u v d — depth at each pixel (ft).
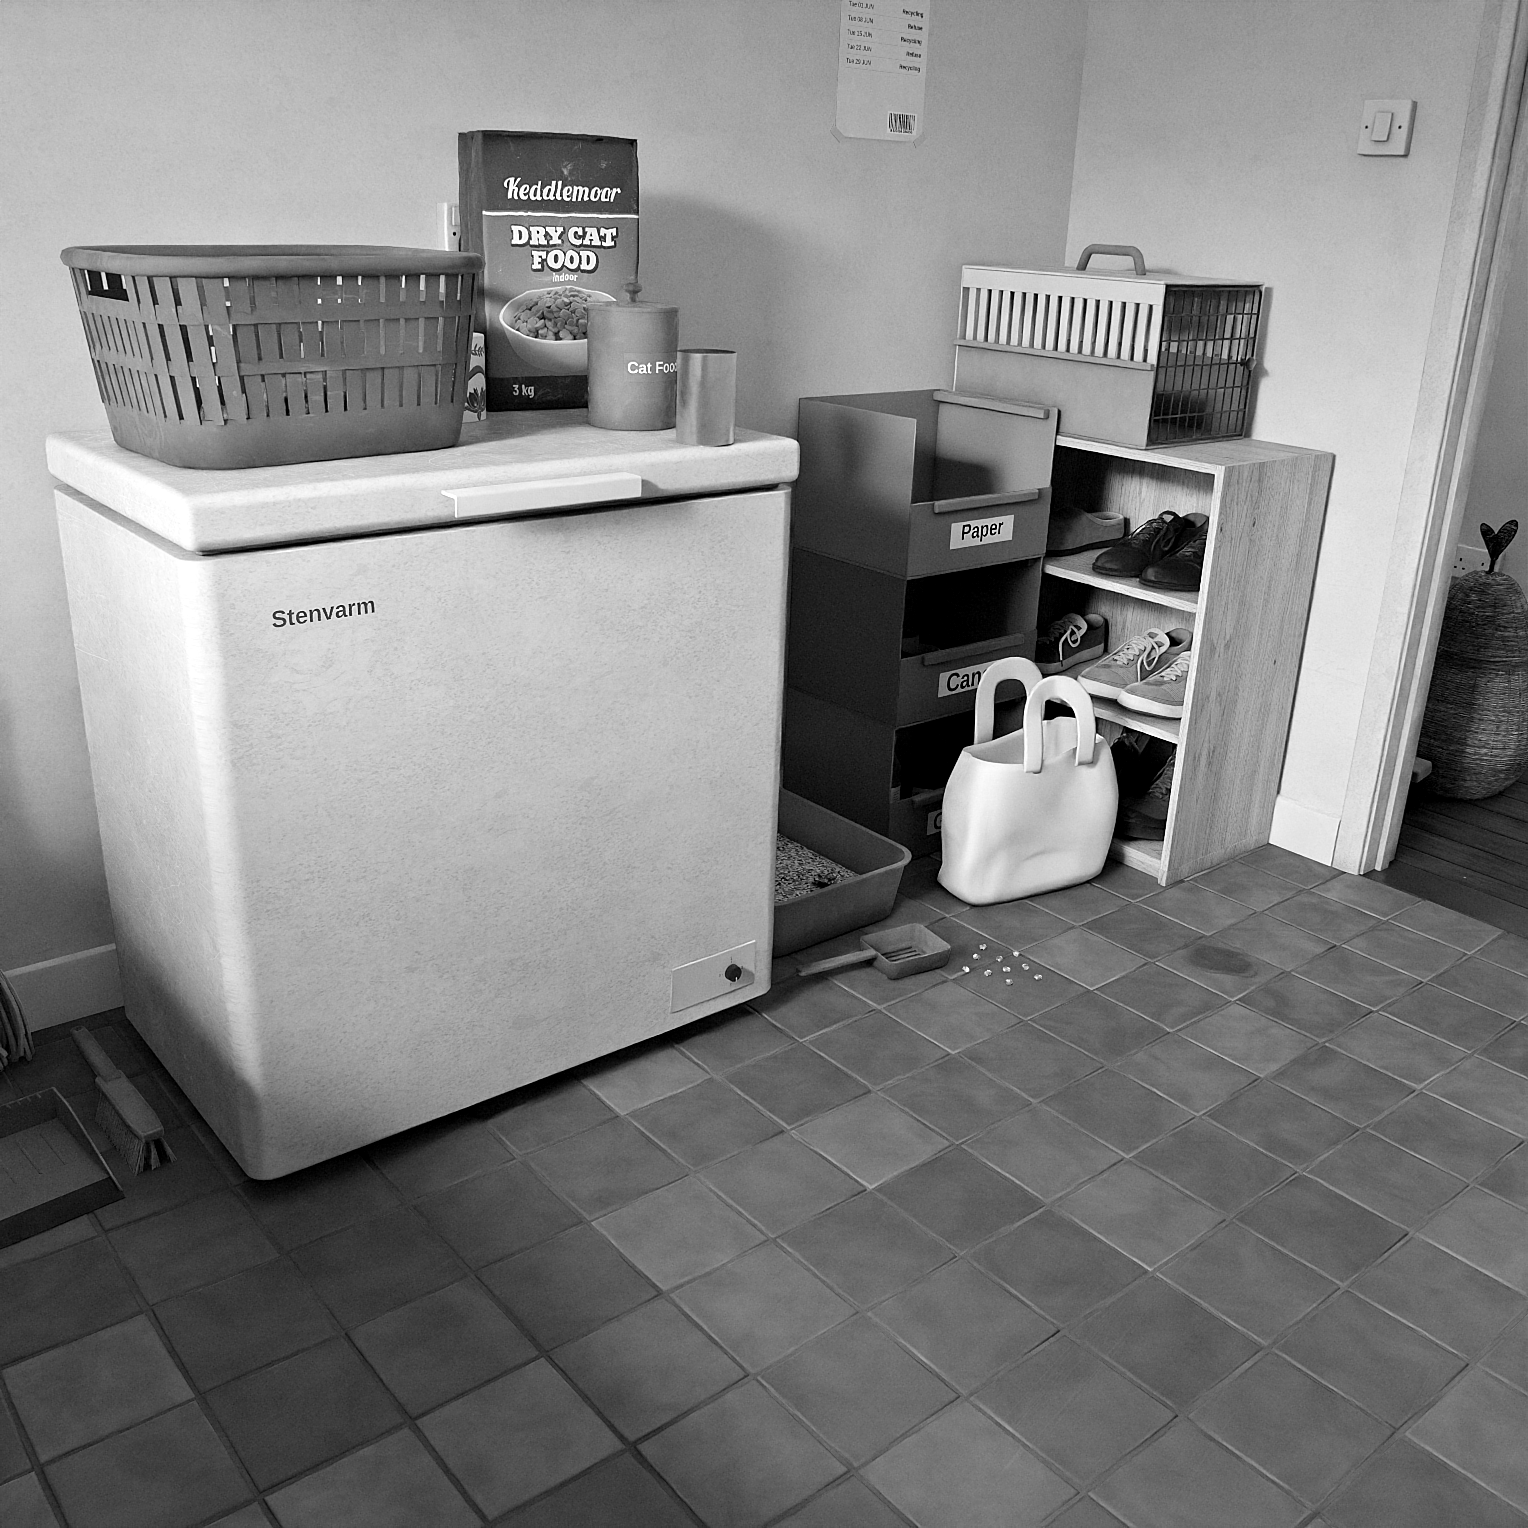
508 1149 6.139
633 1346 5.089
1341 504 8.606
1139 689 8.683
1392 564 8.389
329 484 4.960
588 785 6.048
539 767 5.863
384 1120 5.895
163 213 6.152
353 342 5.210
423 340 5.392
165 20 5.925
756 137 7.933
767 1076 6.708
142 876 5.943
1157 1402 4.918
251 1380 4.865
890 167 8.587
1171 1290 5.445
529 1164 6.049
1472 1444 4.768
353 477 5.056
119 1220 5.592
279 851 5.243
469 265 5.382
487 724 5.645
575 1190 5.885
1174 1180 6.075
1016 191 9.297
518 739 5.758
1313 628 8.916
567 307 6.655
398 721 5.394
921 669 8.506
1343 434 8.505
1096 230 9.529
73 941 6.858
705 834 6.551
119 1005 7.048
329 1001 5.564
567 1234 5.633
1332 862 9.105
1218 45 8.587
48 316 5.990
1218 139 8.720
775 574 6.352
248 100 6.229
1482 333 7.904
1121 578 8.703
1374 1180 6.110
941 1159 6.170
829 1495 4.521
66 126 5.815
